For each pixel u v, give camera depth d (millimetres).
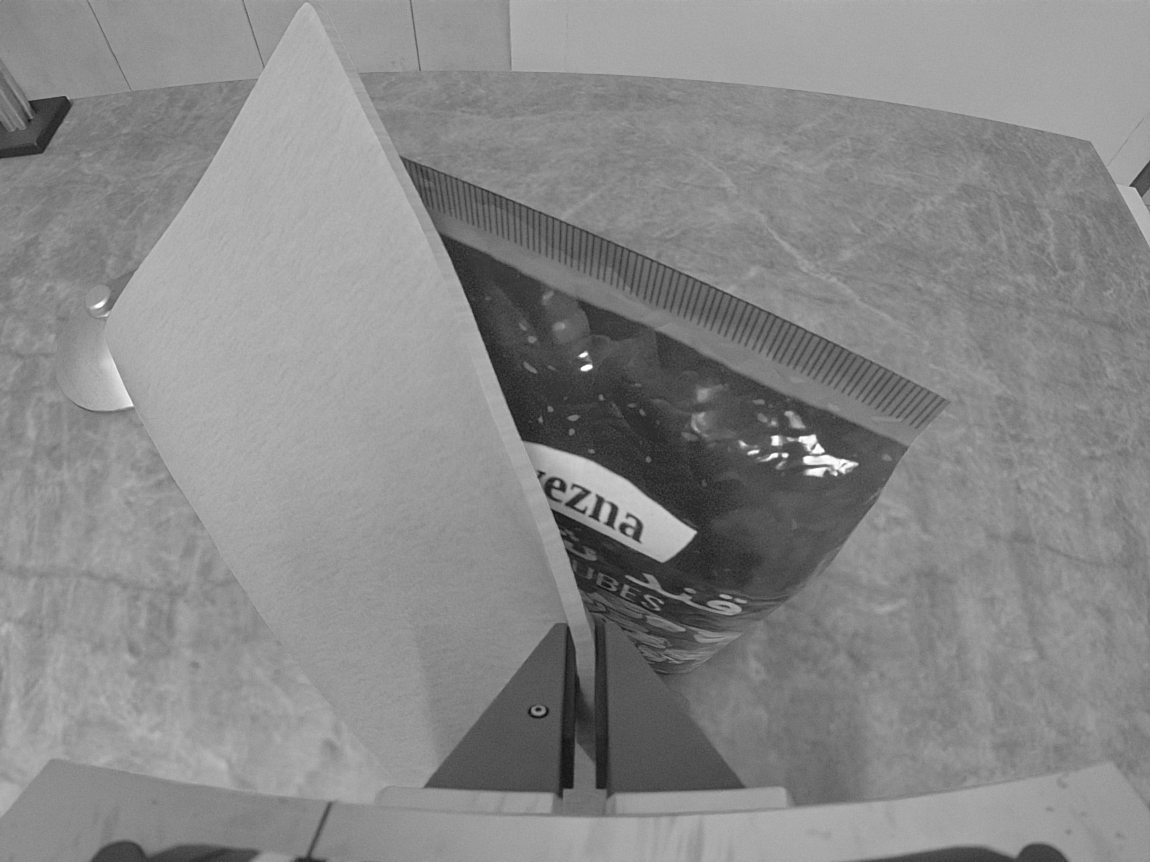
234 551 220
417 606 186
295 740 279
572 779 114
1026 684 306
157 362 217
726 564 164
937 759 289
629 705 114
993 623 320
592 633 130
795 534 157
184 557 312
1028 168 489
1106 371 400
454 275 139
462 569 170
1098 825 60
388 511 178
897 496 350
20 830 58
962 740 293
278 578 212
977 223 451
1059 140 515
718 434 150
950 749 291
